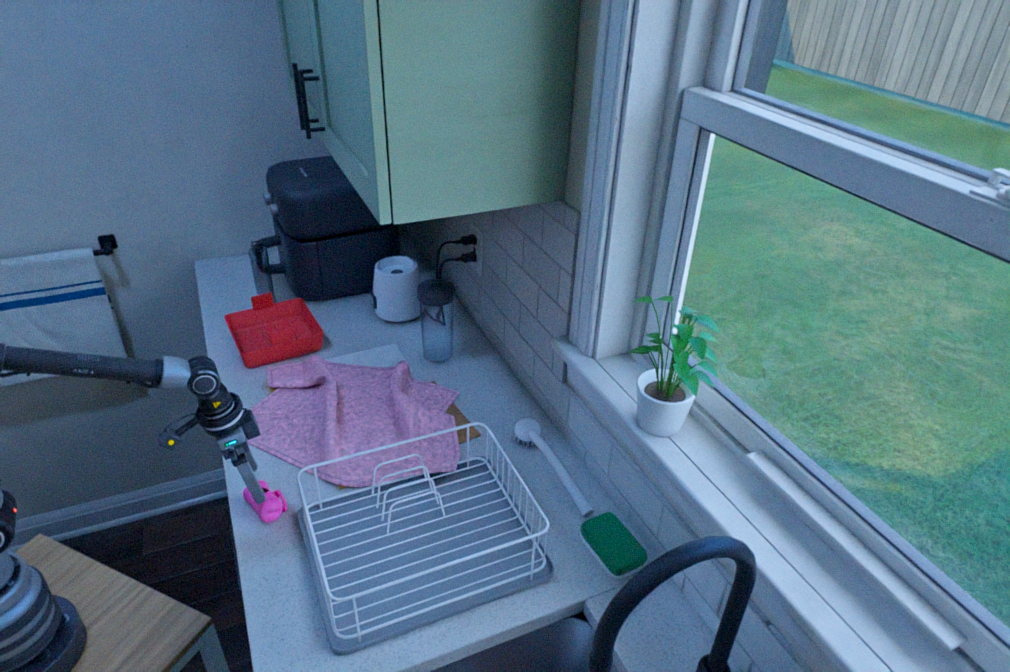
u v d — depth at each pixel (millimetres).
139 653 1118
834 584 825
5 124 1638
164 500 2352
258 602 1043
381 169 1030
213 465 2377
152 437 2225
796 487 906
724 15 911
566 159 1152
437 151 1050
